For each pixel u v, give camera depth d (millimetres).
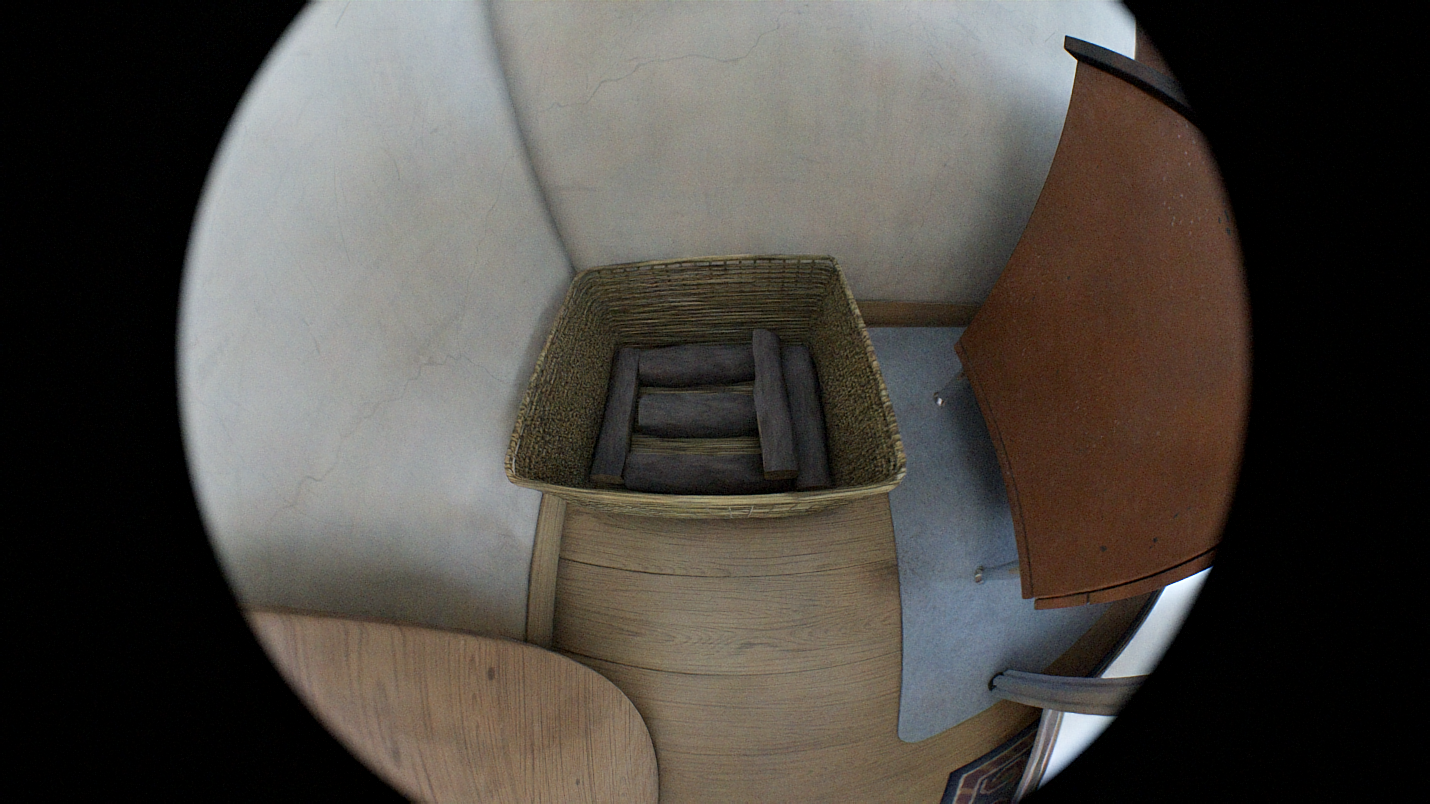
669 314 659
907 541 434
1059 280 234
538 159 425
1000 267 563
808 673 316
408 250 215
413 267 226
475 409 335
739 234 575
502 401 396
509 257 409
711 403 575
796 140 417
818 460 494
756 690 305
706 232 573
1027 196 391
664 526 507
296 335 84
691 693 307
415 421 230
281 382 66
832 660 325
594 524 510
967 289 639
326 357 119
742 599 417
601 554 473
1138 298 101
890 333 734
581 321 562
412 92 142
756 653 352
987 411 409
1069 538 169
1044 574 189
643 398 596
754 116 389
